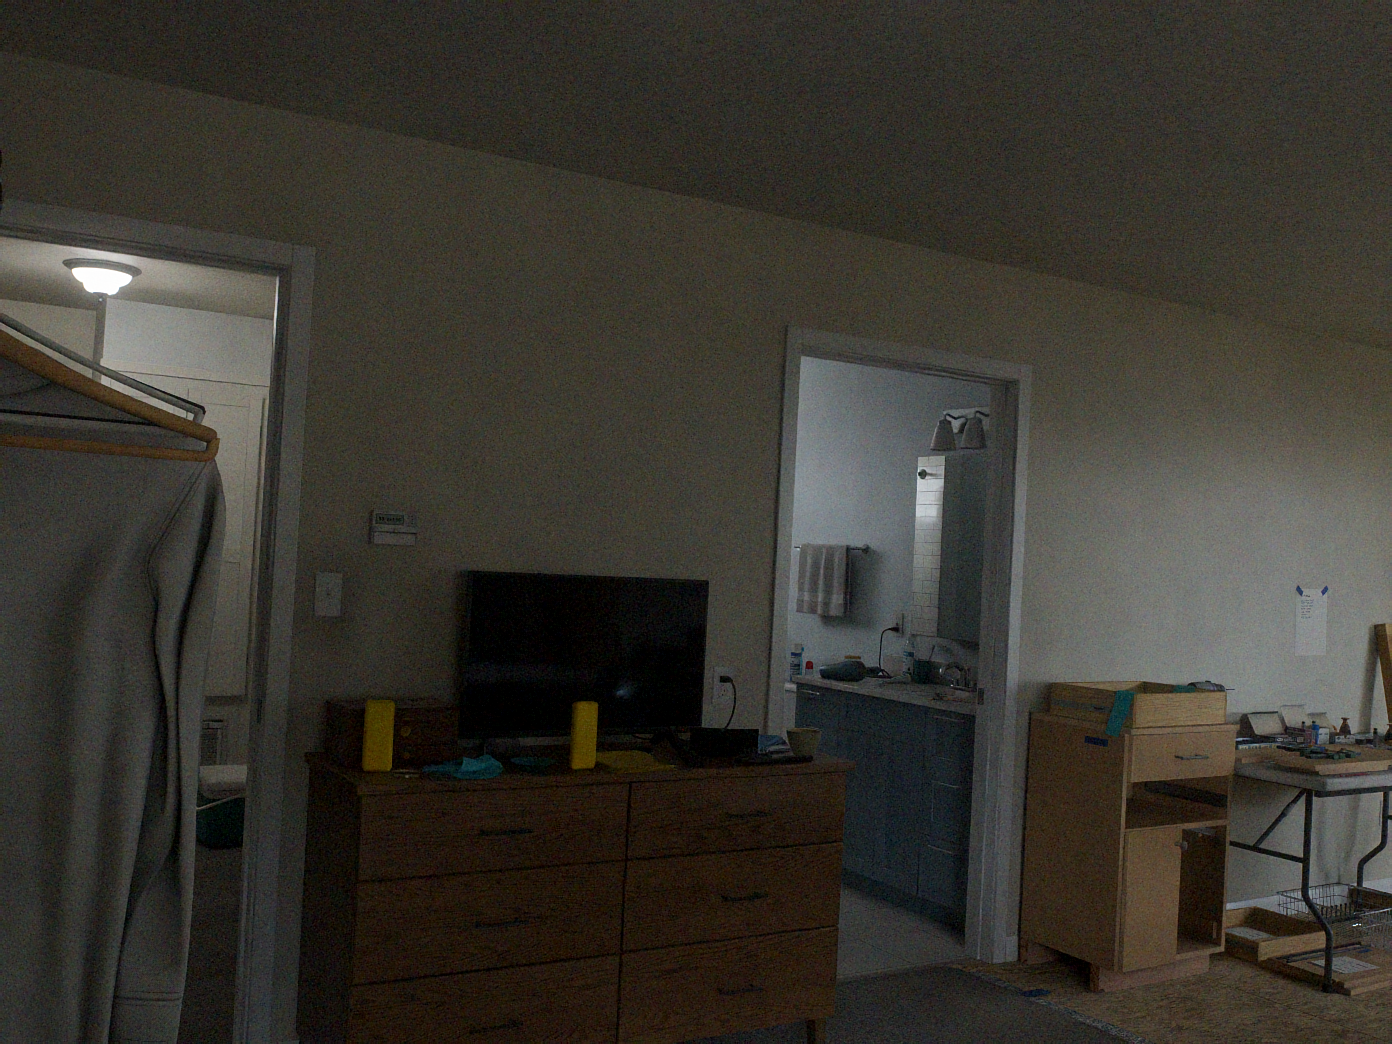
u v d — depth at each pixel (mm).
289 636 3254
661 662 3646
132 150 3073
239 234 3202
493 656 3388
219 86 3103
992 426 4642
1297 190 3479
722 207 3927
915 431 5953
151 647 1190
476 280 3523
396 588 3411
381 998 2919
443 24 2669
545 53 2800
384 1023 2923
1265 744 4868
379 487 3387
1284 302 4867
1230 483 5161
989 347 4489
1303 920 4976
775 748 3685
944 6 2460
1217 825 4436
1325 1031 3948
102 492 1168
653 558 3808
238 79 3049
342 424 3336
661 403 3820
